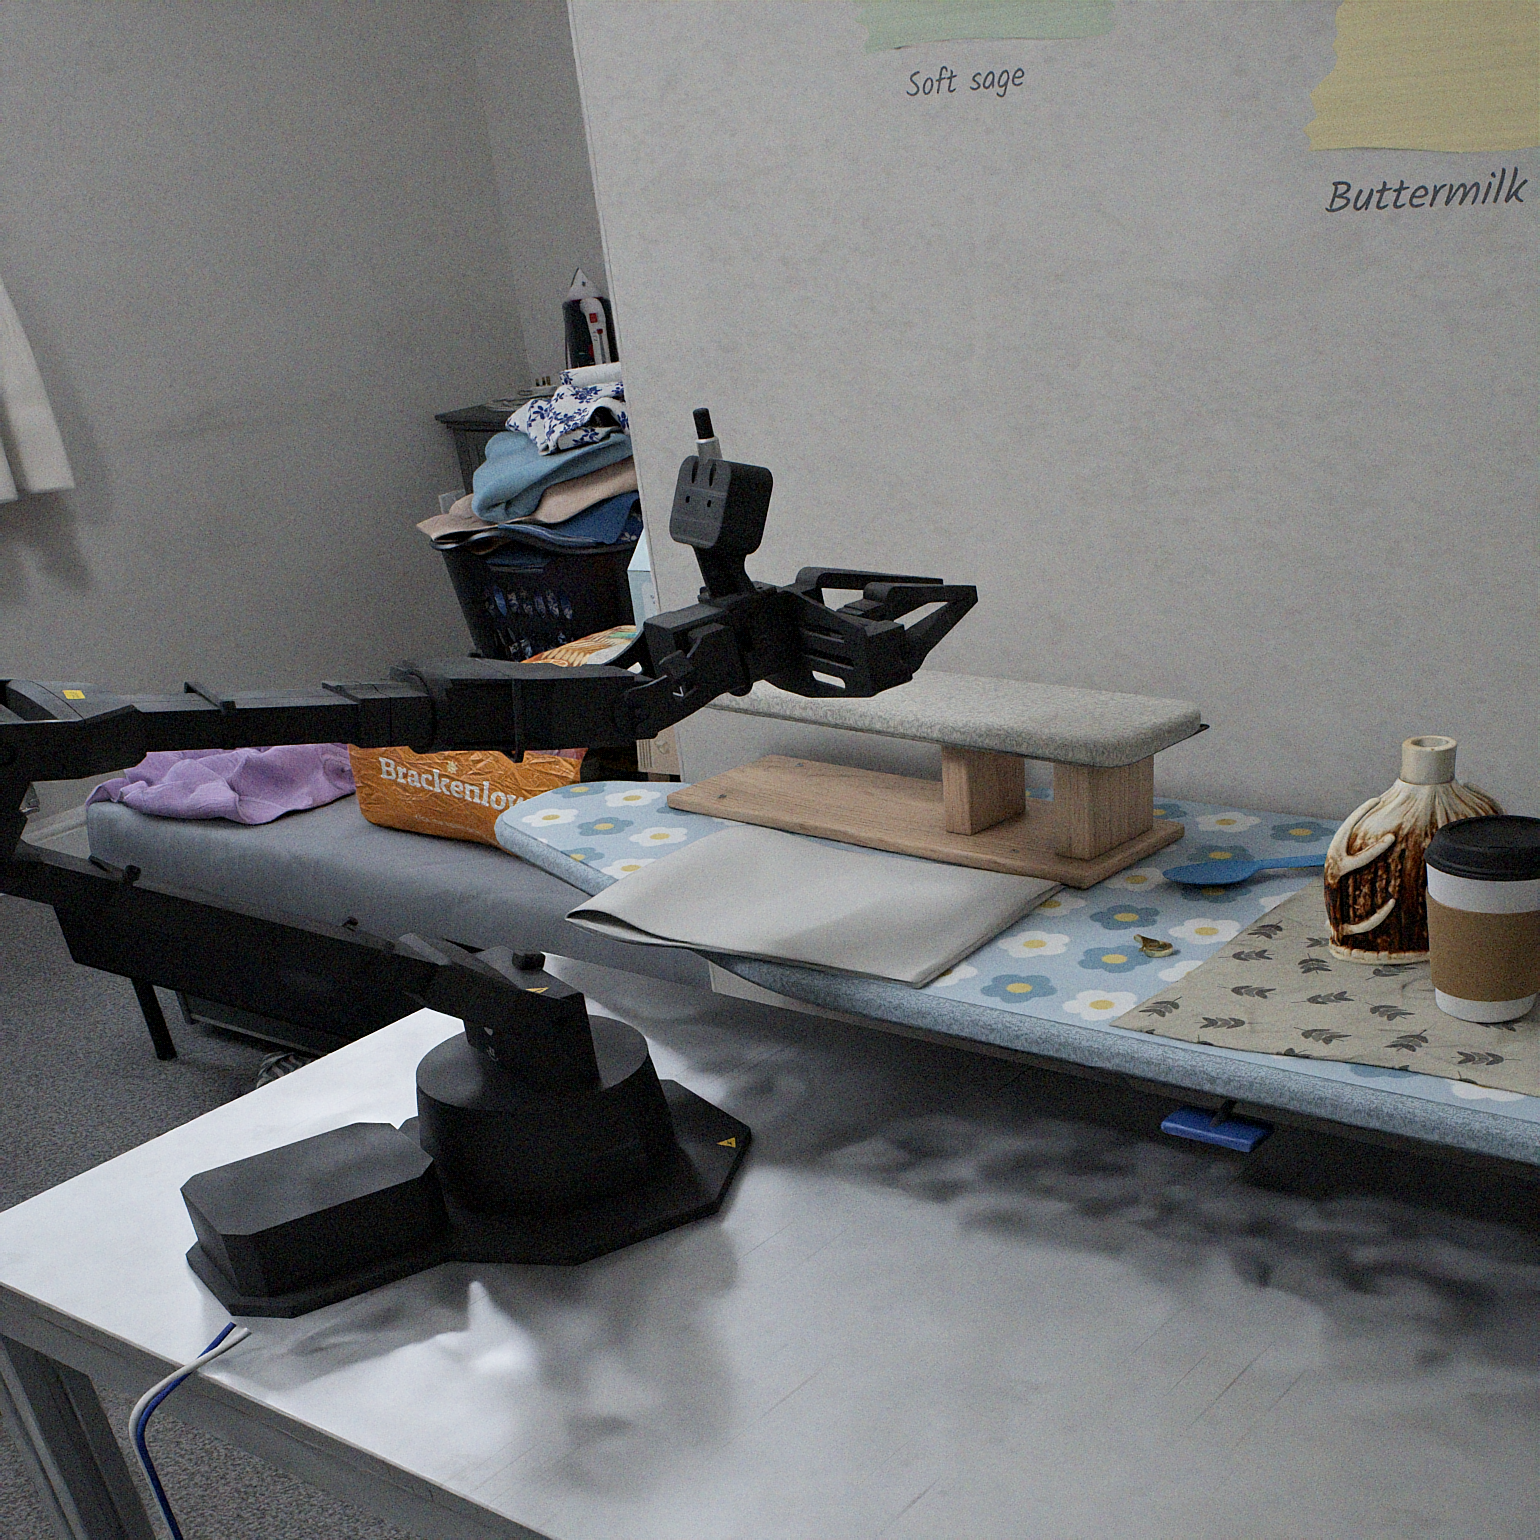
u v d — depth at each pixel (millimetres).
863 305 1277
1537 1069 900
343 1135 1034
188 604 3850
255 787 2675
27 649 3612
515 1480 836
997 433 1268
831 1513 799
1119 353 1191
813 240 1273
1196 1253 951
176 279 3633
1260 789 1293
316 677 4144
